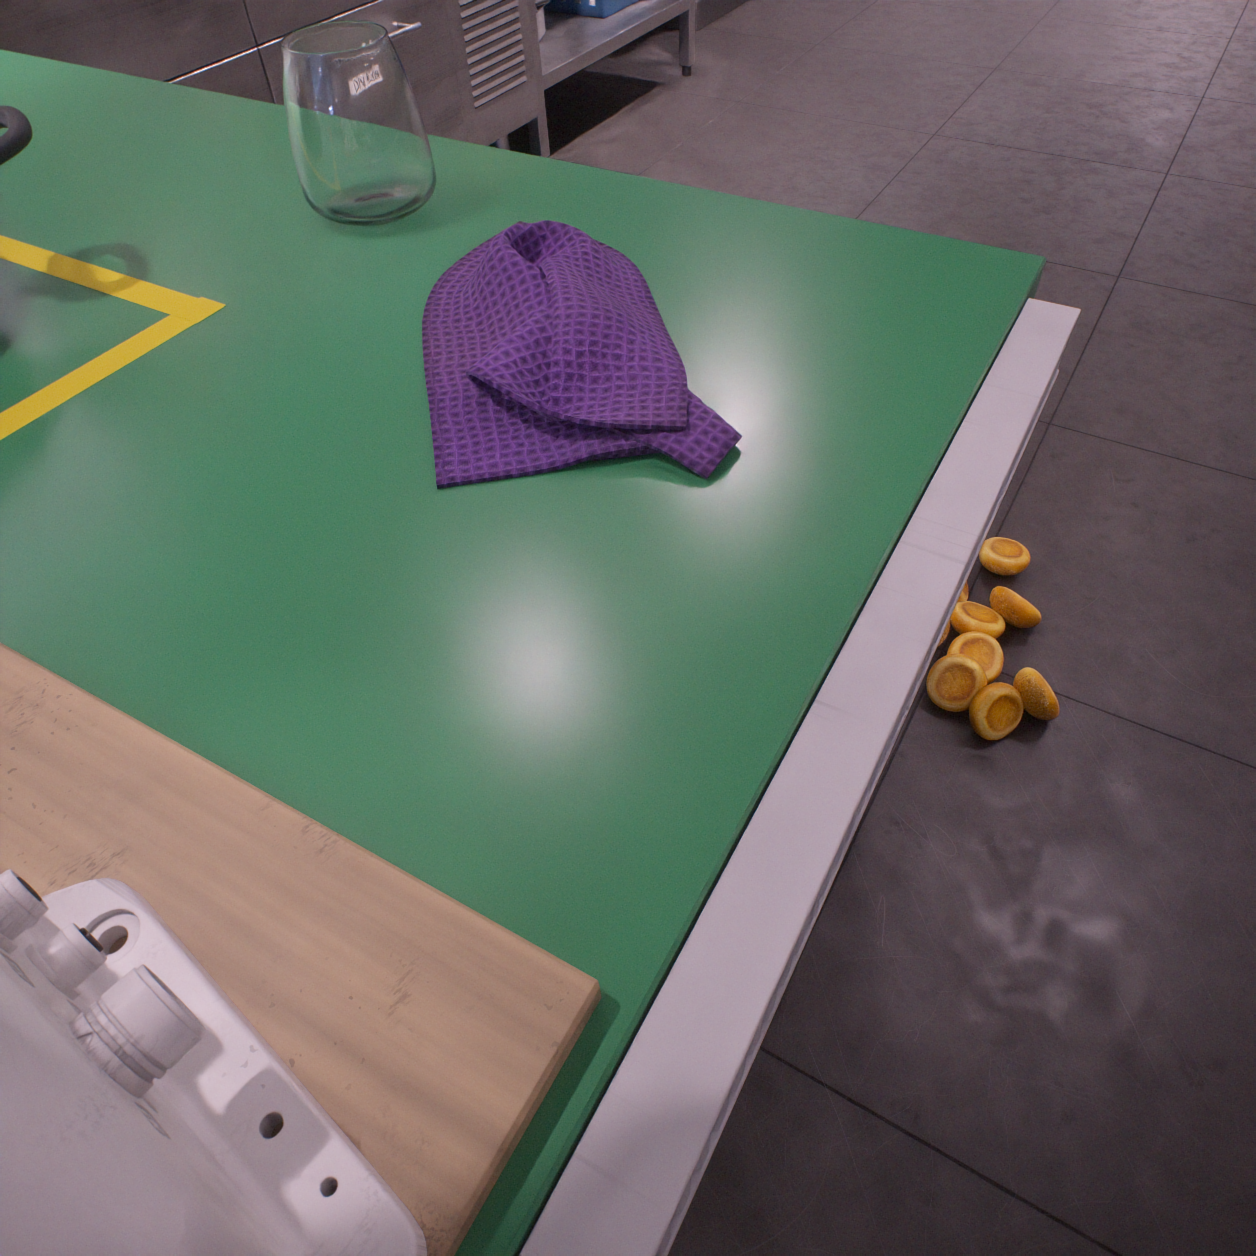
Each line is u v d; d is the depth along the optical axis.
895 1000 0.943
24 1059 0.173
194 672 0.355
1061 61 2.865
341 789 0.317
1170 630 1.270
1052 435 1.576
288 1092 0.233
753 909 0.286
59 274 0.585
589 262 0.531
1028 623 1.242
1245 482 1.477
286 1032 0.251
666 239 0.592
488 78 2.068
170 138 0.741
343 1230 0.212
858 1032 0.923
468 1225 0.225
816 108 2.658
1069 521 1.427
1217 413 1.604
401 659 0.356
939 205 2.199
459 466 0.434
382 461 0.442
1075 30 3.069
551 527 0.406
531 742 0.328
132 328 0.536
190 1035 0.204
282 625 0.371
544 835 0.302
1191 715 1.172
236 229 0.622
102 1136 0.172
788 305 0.530
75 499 0.430
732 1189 0.834
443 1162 0.229
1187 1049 0.902
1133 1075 0.888
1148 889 1.015
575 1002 0.254
